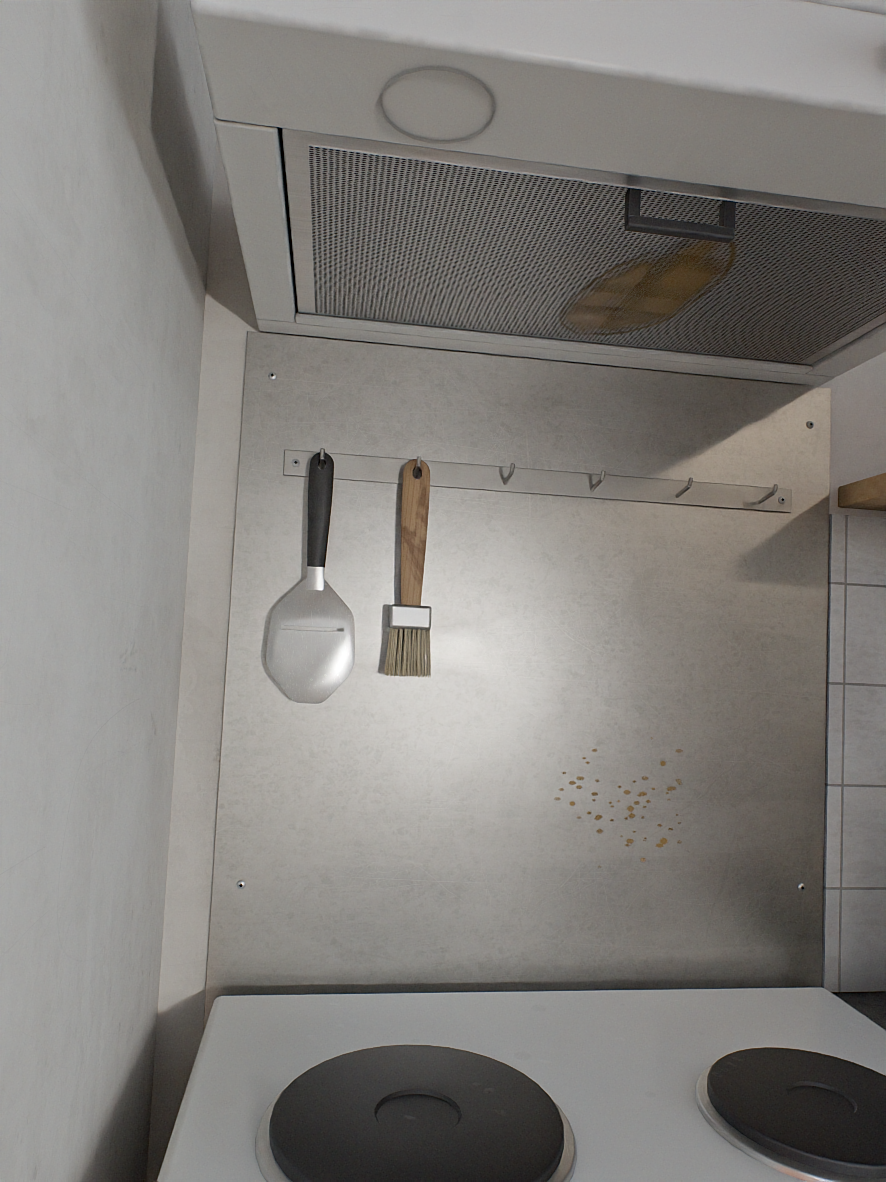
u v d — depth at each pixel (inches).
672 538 32.19
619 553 31.84
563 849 30.85
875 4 16.82
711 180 19.41
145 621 23.35
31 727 14.67
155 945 27.59
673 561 32.14
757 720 32.27
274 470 30.10
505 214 21.55
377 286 26.31
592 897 30.91
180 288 25.66
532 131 17.89
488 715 30.73
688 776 31.73
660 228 20.12
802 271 23.94
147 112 20.40
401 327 29.29
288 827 29.44
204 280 29.89
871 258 22.98
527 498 31.43
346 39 15.41
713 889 31.61
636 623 31.77
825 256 22.99
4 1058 14.25
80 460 16.62
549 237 22.65
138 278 20.43
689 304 26.51
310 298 27.55
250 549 29.81
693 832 31.63
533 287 25.85
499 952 30.28
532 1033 25.87
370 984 29.54
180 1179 18.16
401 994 28.32
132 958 24.11
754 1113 21.00
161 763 26.87
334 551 30.24
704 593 32.25
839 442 33.73
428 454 30.97
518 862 30.58
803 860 32.21
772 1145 19.90
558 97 16.75
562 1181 18.45
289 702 29.70
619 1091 22.67
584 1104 21.93
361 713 30.05
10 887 14.08
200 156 27.77
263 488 30.00
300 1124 19.62
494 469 31.16
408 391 30.99
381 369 30.89
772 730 32.34
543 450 31.63
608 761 31.30
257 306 27.99
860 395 33.99
